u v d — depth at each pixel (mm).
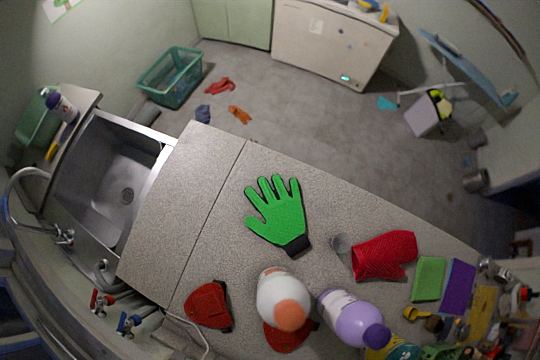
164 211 569
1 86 276
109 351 241
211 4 1390
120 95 1366
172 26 1435
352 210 592
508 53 593
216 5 1395
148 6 1024
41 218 518
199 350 449
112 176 872
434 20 990
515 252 1327
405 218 592
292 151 1631
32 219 466
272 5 1285
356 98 1810
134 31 1091
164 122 1661
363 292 532
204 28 1732
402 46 1499
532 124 732
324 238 569
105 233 649
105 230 677
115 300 432
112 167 883
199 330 478
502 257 1444
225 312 487
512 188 1726
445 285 534
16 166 572
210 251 548
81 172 721
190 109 1700
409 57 1570
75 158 660
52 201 568
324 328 503
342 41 1336
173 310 498
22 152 595
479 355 370
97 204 832
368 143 1687
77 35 647
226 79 1703
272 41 1640
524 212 1641
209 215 573
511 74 738
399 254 520
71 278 405
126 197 850
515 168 1050
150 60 1471
